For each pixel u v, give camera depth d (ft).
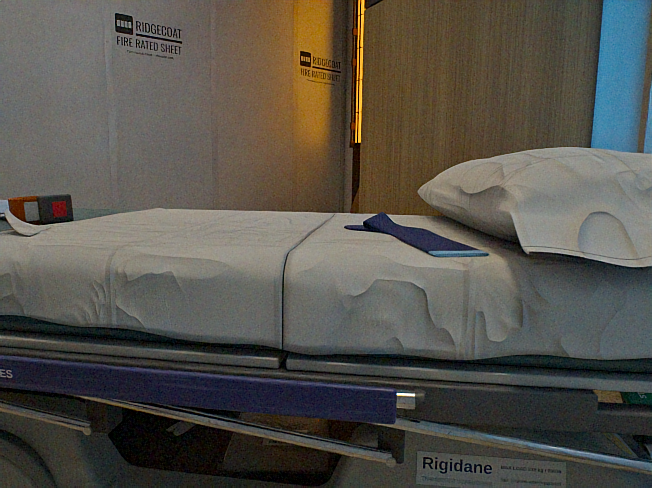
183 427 3.212
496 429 1.868
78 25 7.178
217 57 8.691
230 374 1.884
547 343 1.722
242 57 9.014
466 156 6.574
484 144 6.514
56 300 1.982
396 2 6.369
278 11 9.359
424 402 1.613
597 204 1.743
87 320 1.968
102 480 2.277
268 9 9.214
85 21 7.230
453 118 6.515
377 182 6.809
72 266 1.959
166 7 7.981
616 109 5.622
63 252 1.998
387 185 6.796
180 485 2.316
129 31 7.659
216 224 2.814
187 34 8.278
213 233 2.386
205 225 2.724
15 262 1.999
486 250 2.002
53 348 2.027
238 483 2.343
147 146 8.123
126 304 1.934
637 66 5.136
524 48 6.236
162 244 2.061
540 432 2.048
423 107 6.548
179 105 8.376
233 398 1.699
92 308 1.958
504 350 1.742
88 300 1.957
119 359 1.965
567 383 1.734
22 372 1.814
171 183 8.489
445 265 1.788
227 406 1.708
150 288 1.912
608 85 5.844
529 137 6.414
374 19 6.446
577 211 1.736
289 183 10.117
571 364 1.752
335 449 1.701
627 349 1.679
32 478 2.221
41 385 1.811
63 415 1.871
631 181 1.778
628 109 5.327
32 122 6.983
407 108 6.581
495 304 1.724
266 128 9.571
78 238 2.184
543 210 1.739
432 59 6.426
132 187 8.059
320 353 1.847
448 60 6.399
